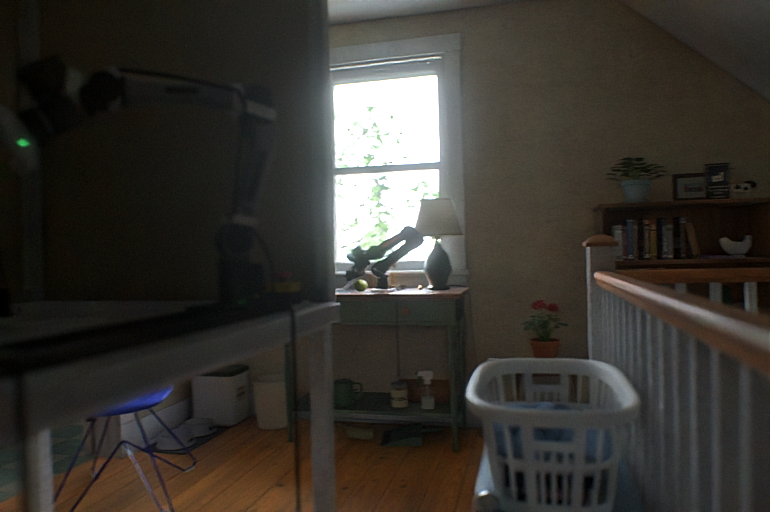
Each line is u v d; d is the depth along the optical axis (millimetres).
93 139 1679
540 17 3165
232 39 1558
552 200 3159
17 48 1700
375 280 3393
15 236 1683
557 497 1178
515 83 3202
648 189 2853
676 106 2998
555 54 3148
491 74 3234
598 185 3099
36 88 951
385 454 2853
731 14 2475
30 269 1695
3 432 525
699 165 2974
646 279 2051
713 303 842
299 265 1512
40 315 1264
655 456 1188
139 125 1637
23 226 1700
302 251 1510
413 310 2898
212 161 1577
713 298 2005
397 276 3360
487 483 1337
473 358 3273
